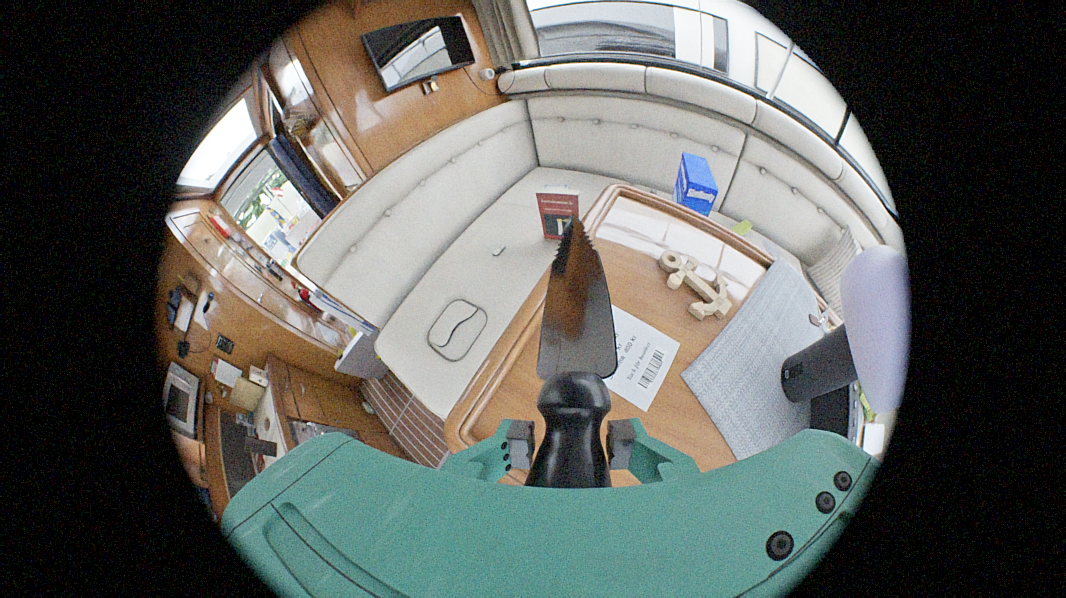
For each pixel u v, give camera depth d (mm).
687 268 290
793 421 147
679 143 589
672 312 278
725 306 248
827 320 174
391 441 1094
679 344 254
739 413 189
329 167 596
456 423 248
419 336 657
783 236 519
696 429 200
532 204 871
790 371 165
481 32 412
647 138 650
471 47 455
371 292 638
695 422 205
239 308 445
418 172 587
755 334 227
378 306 684
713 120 415
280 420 447
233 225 568
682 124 504
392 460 51
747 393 196
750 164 445
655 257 327
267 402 508
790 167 298
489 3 223
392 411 1237
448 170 692
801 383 139
